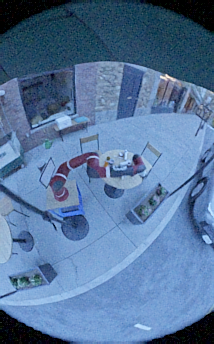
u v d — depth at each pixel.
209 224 1.009
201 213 1.190
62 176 0.877
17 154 1.601
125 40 0.179
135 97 3.436
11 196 0.268
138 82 2.821
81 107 2.568
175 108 7.318
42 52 0.199
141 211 1.254
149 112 4.824
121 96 3.027
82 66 1.520
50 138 2.656
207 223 1.047
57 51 0.250
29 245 1.033
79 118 2.691
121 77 2.365
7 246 0.493
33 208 0.424
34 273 0.577
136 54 0.287
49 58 0.295
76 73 1.619
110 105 3.146
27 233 1.157
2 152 1.268
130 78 2.520
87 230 1.402
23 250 0.937
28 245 1.026
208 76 0.124
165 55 0.176
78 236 1.309
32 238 1.135
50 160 0.773
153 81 3.103
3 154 1.310
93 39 0.208
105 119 3.506
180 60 0.155
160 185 1.641
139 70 2.326
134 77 2.552
